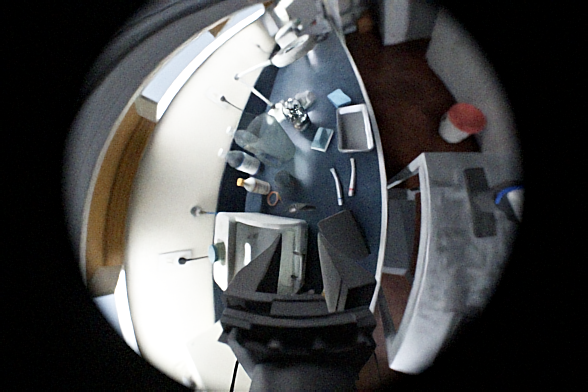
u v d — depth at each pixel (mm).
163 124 252
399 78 963
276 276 86
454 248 140
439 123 680
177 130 296
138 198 198
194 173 362
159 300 178
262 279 56
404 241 561
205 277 341
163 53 81
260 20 570
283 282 287
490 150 319
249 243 333
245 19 309
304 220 368
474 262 99
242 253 303
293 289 273
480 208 113
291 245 309
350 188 317
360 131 348
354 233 253
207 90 371
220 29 201
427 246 184
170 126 273
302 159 447
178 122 295
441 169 199
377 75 1141
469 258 110
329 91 462
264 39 647
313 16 841
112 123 55
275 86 748
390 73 1038
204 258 358
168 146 276
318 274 305
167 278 224
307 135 463
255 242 356
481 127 330
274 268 83
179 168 313
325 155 400
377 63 1166
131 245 163
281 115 559
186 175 335
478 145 440
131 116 138
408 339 114
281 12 852
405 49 930
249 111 579
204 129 388
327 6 817
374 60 1202
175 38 86
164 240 248
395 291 604
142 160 209
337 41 544
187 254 302
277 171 500
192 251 323
